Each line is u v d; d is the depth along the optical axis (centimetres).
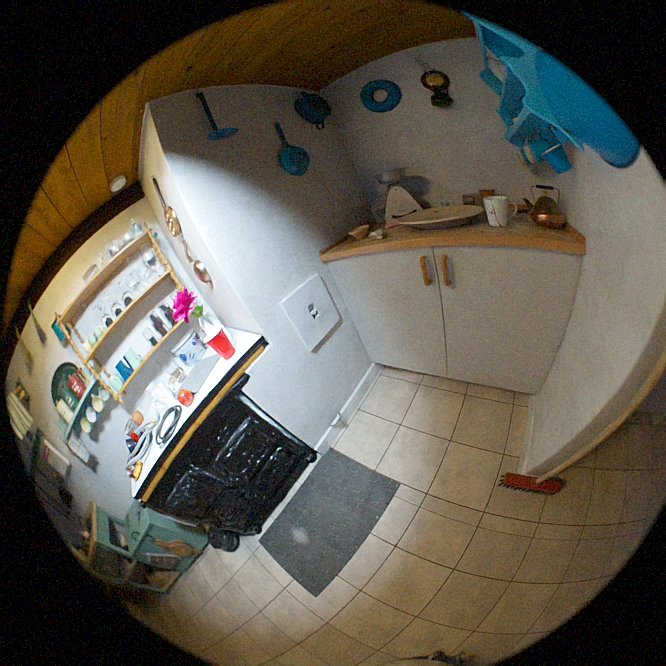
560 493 40.3
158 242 69.9
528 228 41.8
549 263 38.5
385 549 59.0
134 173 34.9
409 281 76.2
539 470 46.0
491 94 24.6
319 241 88.3
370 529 68.9
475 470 72.8
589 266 26.1
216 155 40.3
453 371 97.5
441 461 83.9
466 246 53.5
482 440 82.1
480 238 47.3
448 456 84.2
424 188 88.5
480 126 44.0
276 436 82.6
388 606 33.4
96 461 35.9
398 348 109.8
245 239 61.0
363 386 131.7
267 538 73.1
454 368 95.6
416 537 59.4
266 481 79.5
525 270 45.7
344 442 112.2
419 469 85.2
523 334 60.1
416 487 78.7
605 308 20.5
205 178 41.5
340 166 87.7
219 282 66.0
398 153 78.4
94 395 42.7
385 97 51.1
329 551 63.5
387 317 97.7
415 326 91.5
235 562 58.9
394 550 57.4
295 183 70.4
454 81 27.7
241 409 70.7
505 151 47.3
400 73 34.1
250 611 29.2
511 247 44.2
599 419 19.7
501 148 47.3
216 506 56.9
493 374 82.4
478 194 64.7
